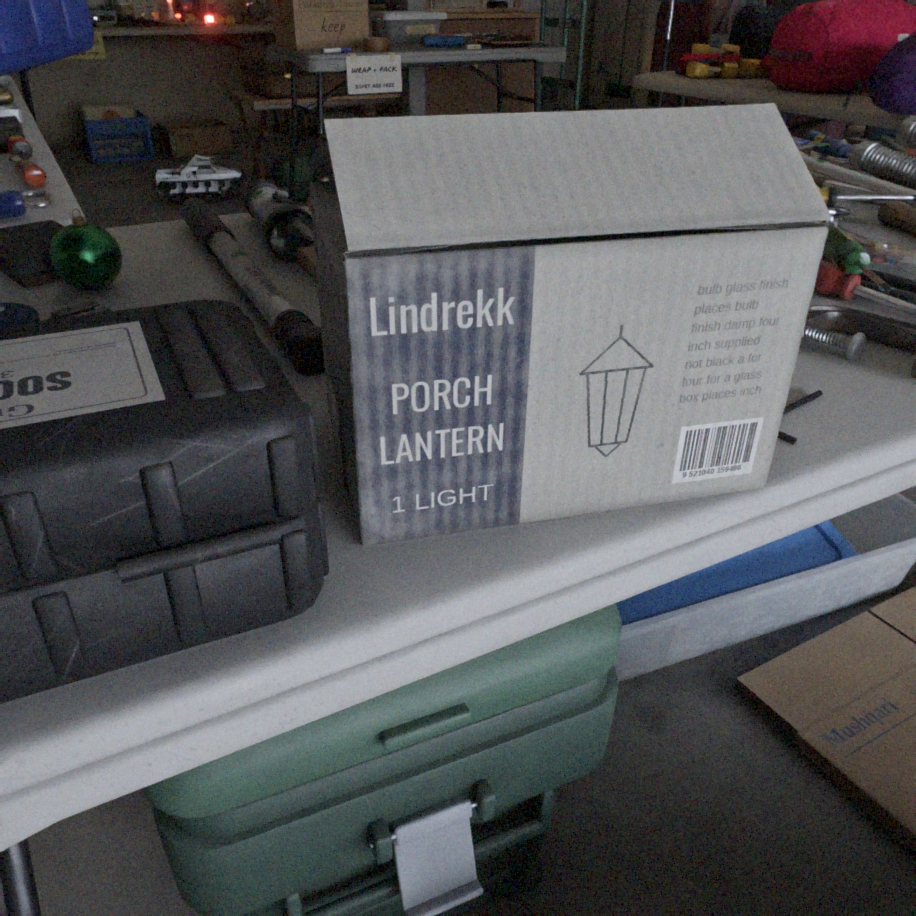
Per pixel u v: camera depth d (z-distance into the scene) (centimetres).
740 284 37.4
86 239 68.6
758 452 43.1
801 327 39.6
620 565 41.4
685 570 43.7
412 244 32.5
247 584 32.7
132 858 103.5
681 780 114.2
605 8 658.1
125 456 28.1
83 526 28.4
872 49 201.6
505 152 35.5
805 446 49.0
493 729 74.2
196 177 402.1
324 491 44.2
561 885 100.8
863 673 128.6
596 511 42.4
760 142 38.1
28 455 27.2
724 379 40.0
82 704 31.1
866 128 397.4
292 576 33.2
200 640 33.2
